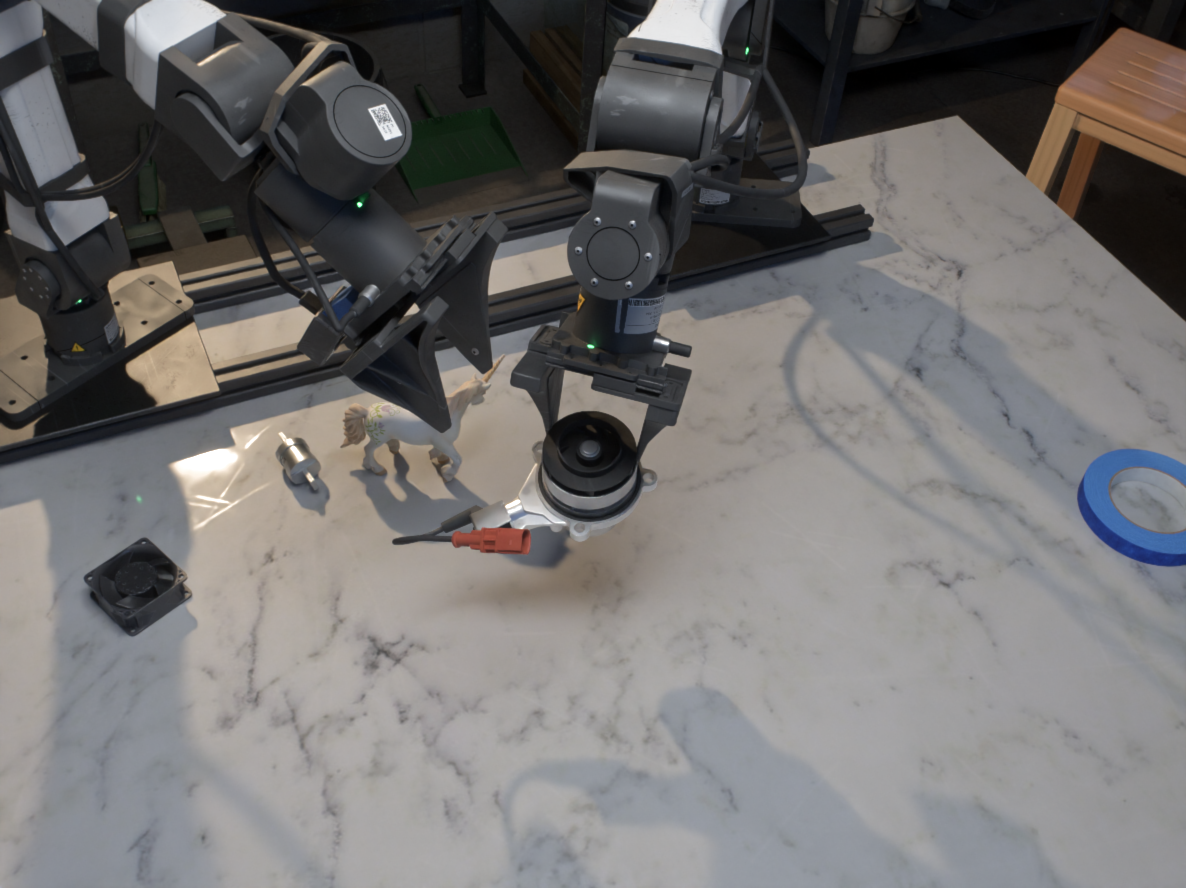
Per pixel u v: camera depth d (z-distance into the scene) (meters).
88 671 0.990
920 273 1.394
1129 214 2.740
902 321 1.337
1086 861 0.936
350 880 0.891
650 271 0.775
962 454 1.211
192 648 1.011
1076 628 1.081
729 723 0.996
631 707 1.000
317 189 0.831
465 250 0.856
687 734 0.987
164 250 2.452
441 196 2.621
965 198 1.496
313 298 0.938
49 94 0.981
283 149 0.801
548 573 1.084
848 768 0.976
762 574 1.098
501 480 1.152
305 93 0.775
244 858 0.897
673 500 1.149
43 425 1.112
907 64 3.106
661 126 0.809
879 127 2.907
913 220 1.459
